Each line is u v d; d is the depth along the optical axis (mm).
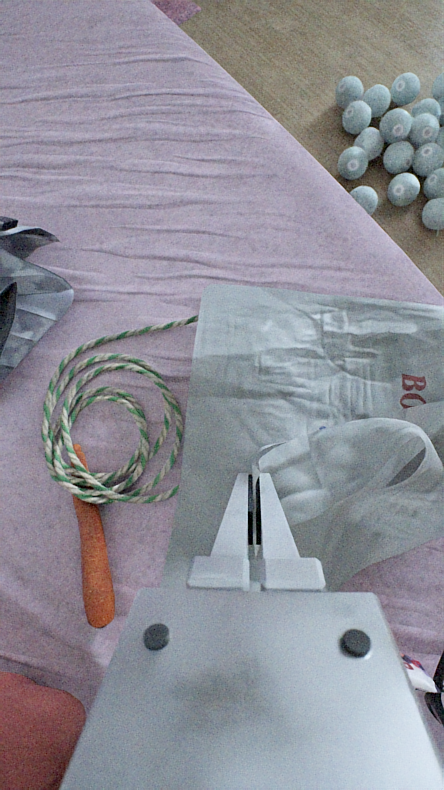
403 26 1019
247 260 355
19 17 463
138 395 348
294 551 113
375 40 1021
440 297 336
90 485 321
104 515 336
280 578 96
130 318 362
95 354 362
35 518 344
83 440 350
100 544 316
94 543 313
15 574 339
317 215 355
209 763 53
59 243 388
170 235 370
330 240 349
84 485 321
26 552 340
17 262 343
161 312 358
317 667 68
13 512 347
